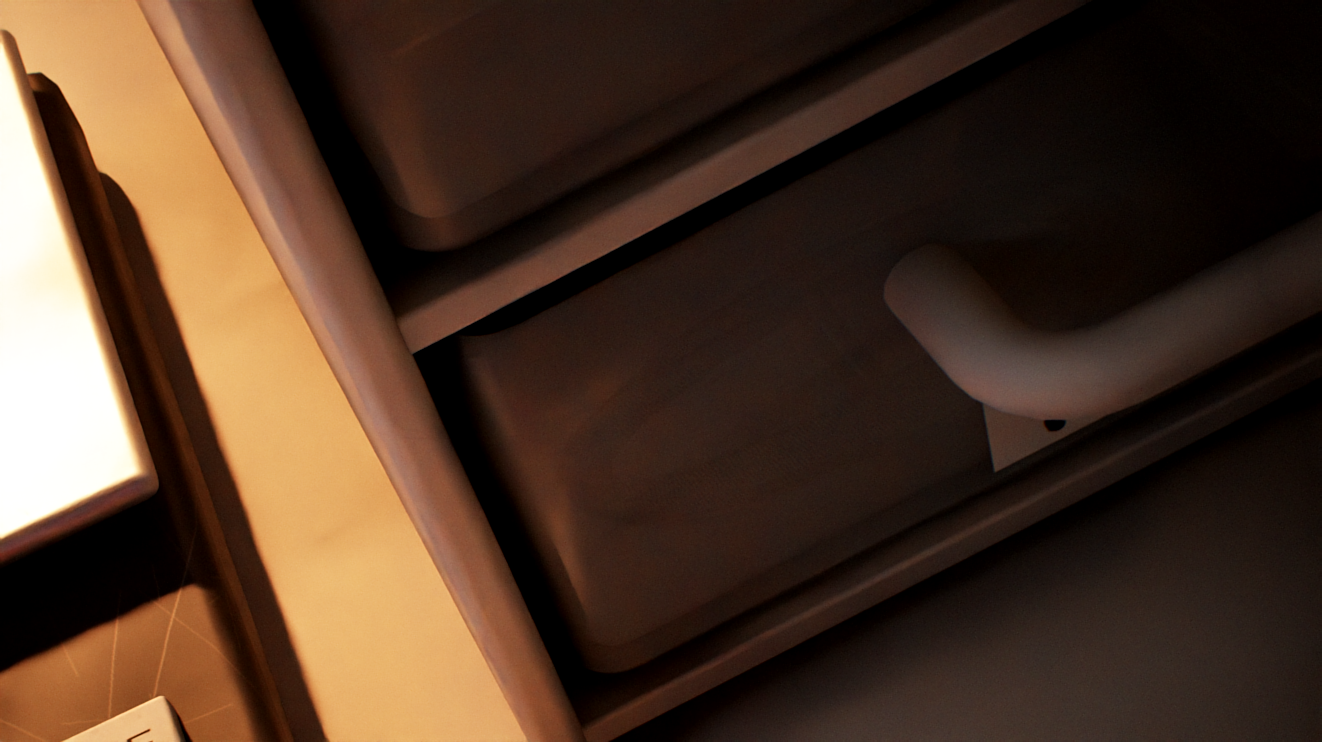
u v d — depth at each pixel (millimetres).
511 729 334
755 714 321
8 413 360
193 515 351
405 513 370
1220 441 325
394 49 270
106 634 340
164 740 322
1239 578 309
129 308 393
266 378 403
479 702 339
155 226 444
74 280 377
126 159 461
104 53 490
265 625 364
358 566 366
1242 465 321
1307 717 292
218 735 325
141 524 351
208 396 405
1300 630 301
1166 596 311
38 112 418
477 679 342
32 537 342
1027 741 303
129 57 485
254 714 326
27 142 408
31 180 400
